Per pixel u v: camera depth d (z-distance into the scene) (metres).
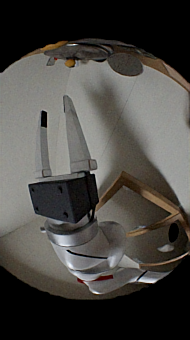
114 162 0.313
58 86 0.284
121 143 0.267
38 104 0.294
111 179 0.352
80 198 0.100
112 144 0.291
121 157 0.286
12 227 0.745
